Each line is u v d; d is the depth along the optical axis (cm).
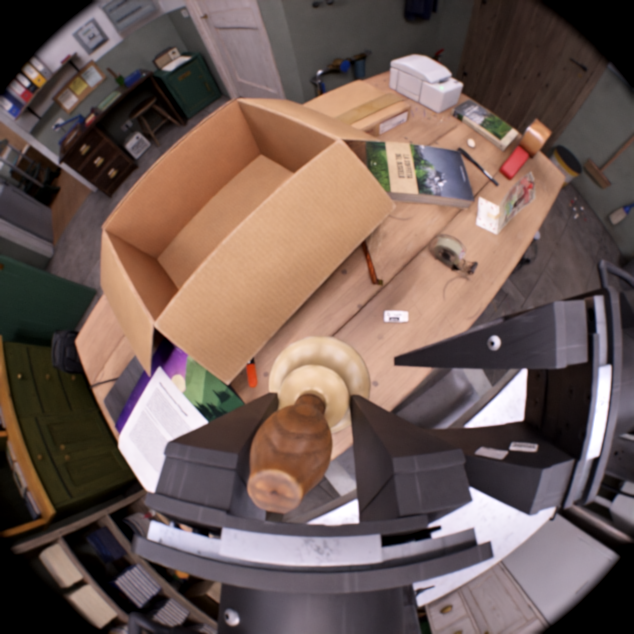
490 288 44.9
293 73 104.3
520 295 122.7
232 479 6.2
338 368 17.2
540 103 98.2
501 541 30.8
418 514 5.5
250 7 65.6
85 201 189.6
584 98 58.8
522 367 7.9
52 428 85.5
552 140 115.2
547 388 9.8
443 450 7.0
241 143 49.2
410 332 45.6
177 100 156.6
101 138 125.5
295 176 32.0
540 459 7.0
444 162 46.8
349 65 103.3
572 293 116.8
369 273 48.3
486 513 33.3
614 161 71.9
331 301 48.3
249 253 32.9
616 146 61.6
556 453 6.9
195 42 115.2
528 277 123.5
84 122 112.2
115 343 53.2
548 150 126.5
